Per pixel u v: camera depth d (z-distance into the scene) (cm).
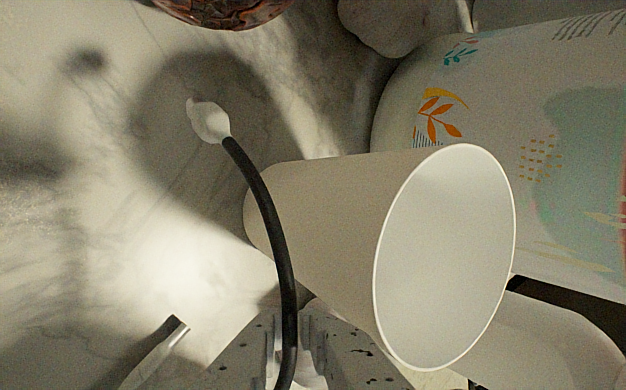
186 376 22.6
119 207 19.4
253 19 17.4
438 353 17.1
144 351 21.0
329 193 16.6
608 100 17.4
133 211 19.8
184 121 20.7
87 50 17.9
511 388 24.1
